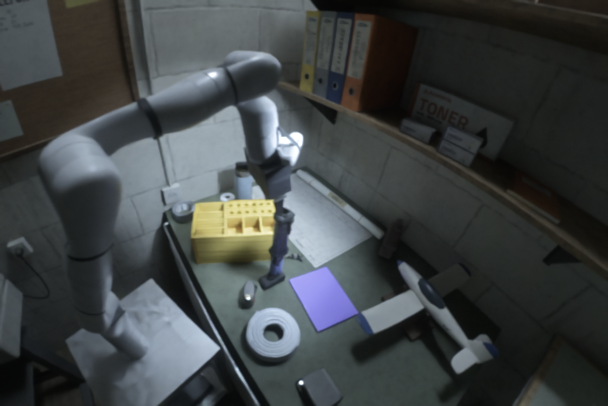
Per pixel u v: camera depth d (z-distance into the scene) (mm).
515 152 569
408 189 994
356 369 681
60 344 1355
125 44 687
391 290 900
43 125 695
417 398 591
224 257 971
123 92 795
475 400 870
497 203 668
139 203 1127
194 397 1077
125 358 695
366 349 729
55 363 989
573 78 367
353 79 731
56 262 1035
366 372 671
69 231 261
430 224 945
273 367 694
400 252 1047
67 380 1227
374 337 759
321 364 699
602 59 299
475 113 560
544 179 512
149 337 760
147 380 652
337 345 745
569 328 497
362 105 772
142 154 996
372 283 927
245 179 1101
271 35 950
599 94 329
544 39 388
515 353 680
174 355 722
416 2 513
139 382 644
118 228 1139
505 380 724
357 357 711
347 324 801
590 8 201
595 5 194
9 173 711
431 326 751
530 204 419
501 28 467
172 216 1191
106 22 619
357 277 950
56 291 1123
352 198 1323
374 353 717
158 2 668
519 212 424
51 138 728
